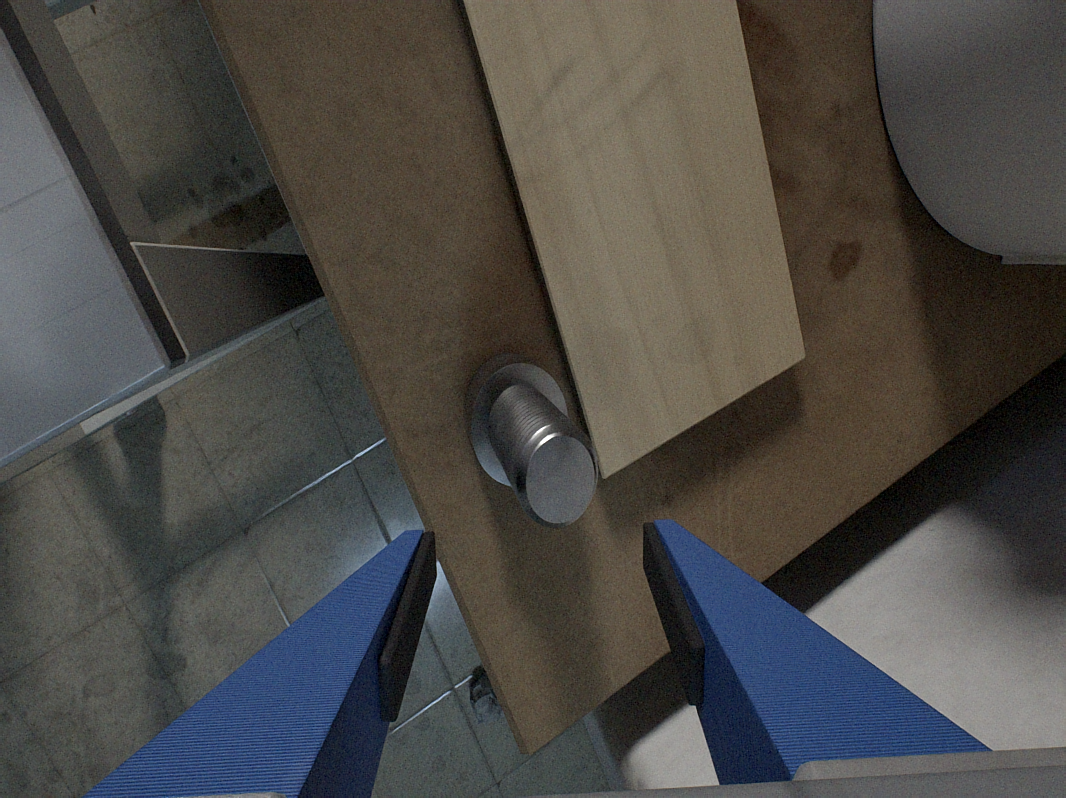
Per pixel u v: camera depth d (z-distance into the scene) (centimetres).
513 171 17.4
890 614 23.3
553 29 17.0
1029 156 17.6
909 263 22.7
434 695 110.0
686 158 18.7
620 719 25.4
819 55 20.4
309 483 98.6
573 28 17.2
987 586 22.4
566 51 17.2
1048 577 21.5
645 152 18.3
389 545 9.6
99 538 91.3
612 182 18.1
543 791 119.3
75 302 16.4
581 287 18.4
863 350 22.7
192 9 84.9
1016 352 24.8
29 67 15.9
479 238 18.2
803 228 21.2
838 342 22.3
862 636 23.1
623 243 18.5
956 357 24.0
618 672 21.8
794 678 6.0
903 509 27.6
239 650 99.4
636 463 20.7
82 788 95.8
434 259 17.9
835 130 21.0
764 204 19.6
